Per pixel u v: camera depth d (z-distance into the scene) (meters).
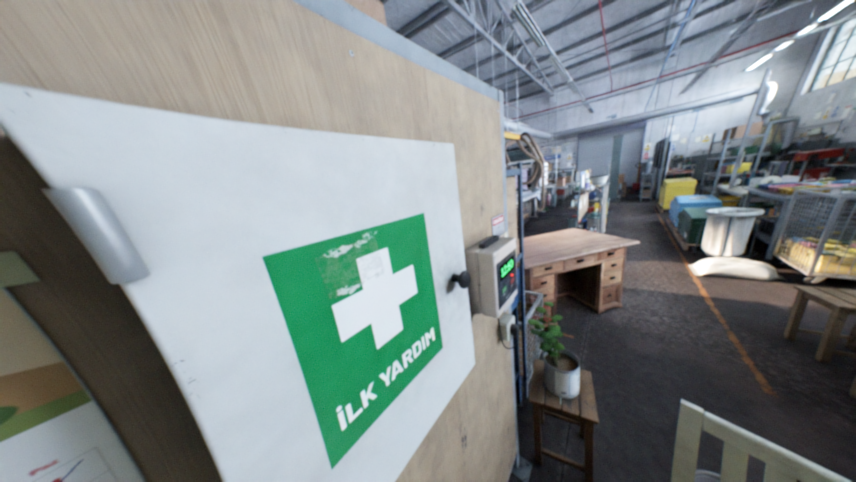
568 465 1.296
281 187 0.200
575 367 1.240
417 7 7.282
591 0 7.680
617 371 1.898
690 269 3.376
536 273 2.243
